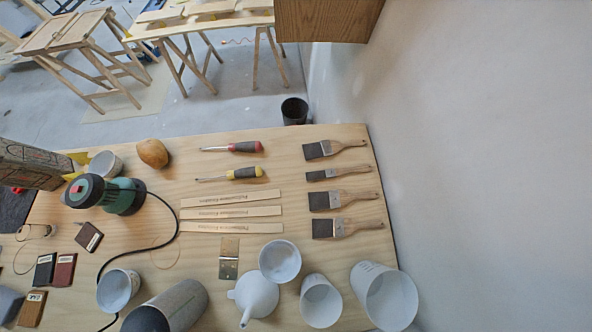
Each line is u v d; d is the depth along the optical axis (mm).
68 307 302
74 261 337
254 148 451
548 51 118
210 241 384
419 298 306
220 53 1935
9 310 274
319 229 394
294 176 454
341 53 667
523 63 137
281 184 445
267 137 494
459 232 225
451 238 239
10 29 1956
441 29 222
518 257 149
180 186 432
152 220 394
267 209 417
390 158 417
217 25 989
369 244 393
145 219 394
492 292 173
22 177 327
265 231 397
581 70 101
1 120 1512
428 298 282
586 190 103
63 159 420
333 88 842
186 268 357
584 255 103
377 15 370
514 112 150
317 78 1180
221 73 1795
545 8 114
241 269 364
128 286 326
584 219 104
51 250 345
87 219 382
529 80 134
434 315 264
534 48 126
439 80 243
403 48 314
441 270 256
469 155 207
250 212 412
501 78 158
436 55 241
